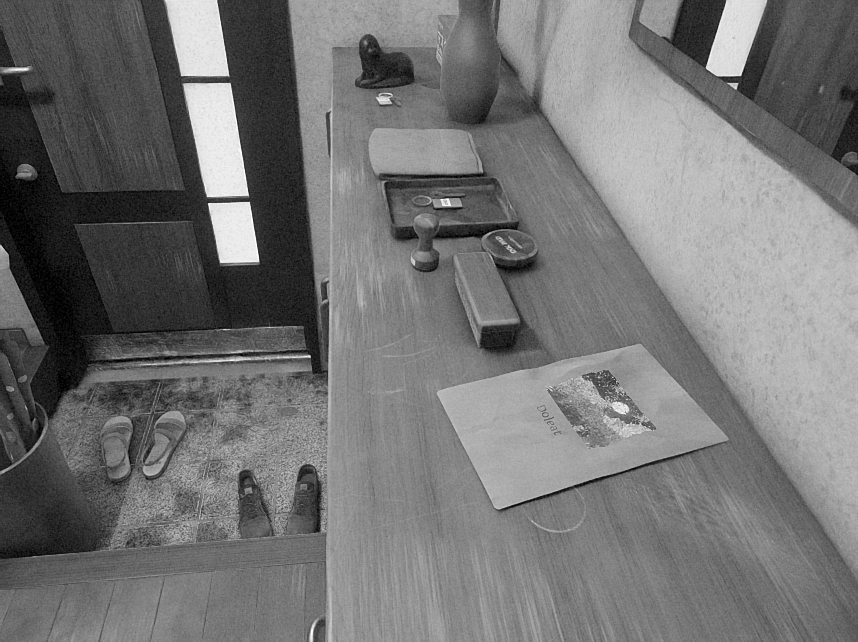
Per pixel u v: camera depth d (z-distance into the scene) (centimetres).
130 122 161.2
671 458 54.0
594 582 45.0
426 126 109.0
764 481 52.5
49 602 130.2
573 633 42.1
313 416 196.6
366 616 42.4
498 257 73.9
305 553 140.9
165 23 148.1
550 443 53.9
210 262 190.9
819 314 49.1
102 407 196.1
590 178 94.8
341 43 147.2
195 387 204.3
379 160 93.5
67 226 177.9
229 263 193.4
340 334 65.0
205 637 126.0
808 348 50.5
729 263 60.6
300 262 182.5
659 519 49.2
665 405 58.6
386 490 50.4
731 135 59.3
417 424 55.9
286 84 150.1
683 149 68.0
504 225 80.6
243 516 163.2
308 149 162.7
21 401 130.3
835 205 46.9
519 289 72.5
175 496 172.1
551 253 78.7
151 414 194.9
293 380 208.5
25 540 139.3
